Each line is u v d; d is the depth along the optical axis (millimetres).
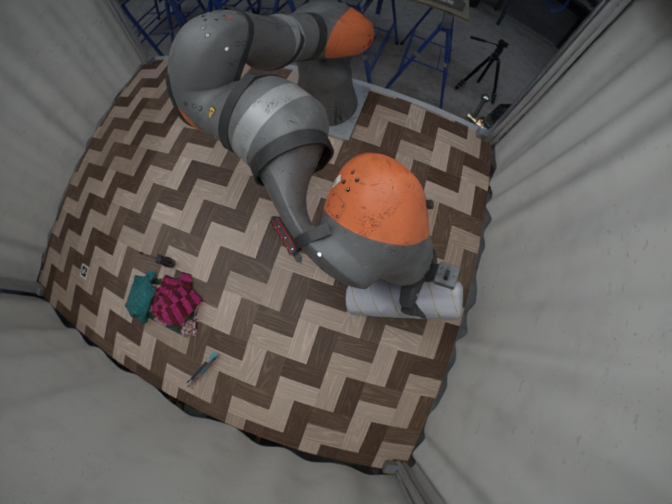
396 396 819
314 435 780
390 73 1871
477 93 1913
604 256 360
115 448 381
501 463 410
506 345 605
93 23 550
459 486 493
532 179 678
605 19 282
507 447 428
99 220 840
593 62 378
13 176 515
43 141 614
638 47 234
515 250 711
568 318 418
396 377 830
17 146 491
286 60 491
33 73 425
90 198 851
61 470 217
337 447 776
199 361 794
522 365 505
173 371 778
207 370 791
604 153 389
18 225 602
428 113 1002
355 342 841
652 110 233
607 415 238
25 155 544
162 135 916
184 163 901
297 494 545
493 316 715
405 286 491
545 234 588
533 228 653
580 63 431
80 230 825
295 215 349
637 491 122
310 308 850
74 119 741
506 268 724
